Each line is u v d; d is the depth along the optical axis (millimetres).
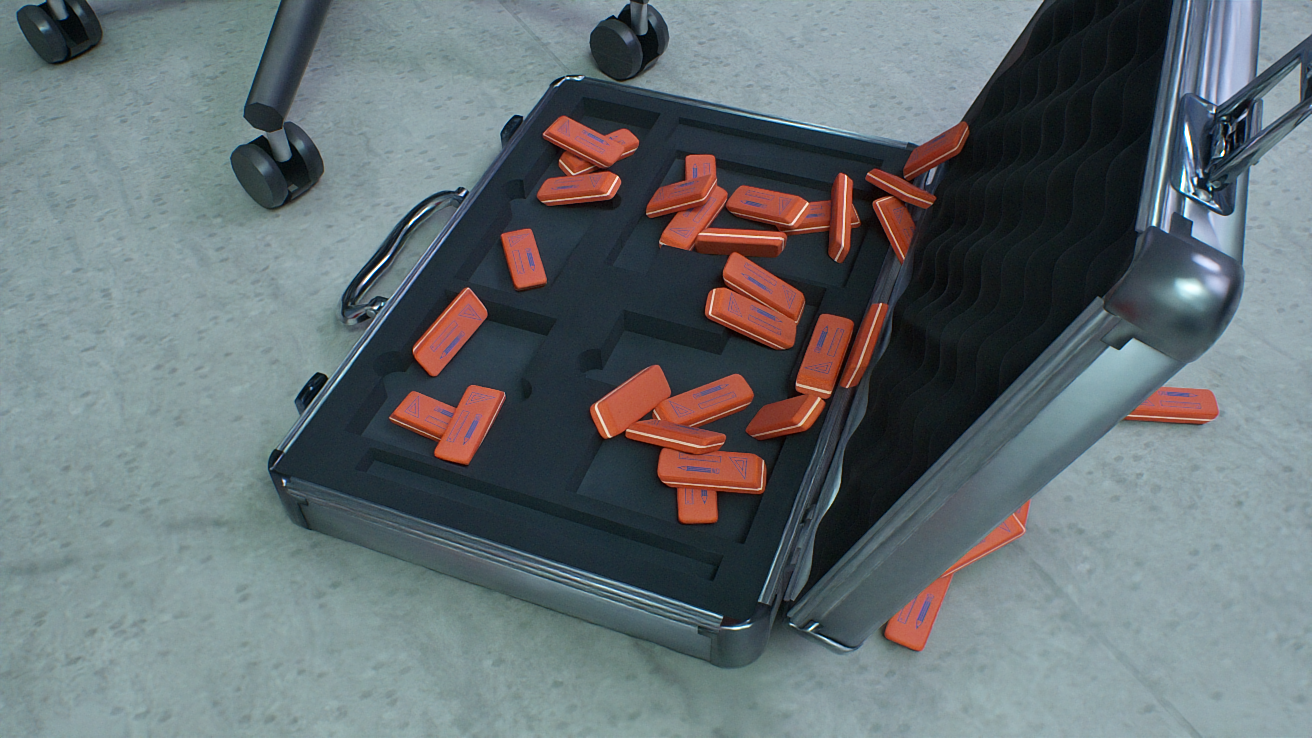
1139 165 401
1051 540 649
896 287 707
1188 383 723
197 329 771
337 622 623
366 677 601
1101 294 372
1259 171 859
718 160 823
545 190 804
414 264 809
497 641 613
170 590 638
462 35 1001
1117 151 444
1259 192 843
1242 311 764
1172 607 619
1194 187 361
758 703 587
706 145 832
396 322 712
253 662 608
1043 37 703
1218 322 342
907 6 1018
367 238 829
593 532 621
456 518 614
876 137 822
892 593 494
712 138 837
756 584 584
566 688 595
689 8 1023
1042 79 636
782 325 712
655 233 782
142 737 582
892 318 687
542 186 809
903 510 452
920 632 601
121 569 648
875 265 737
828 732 576
